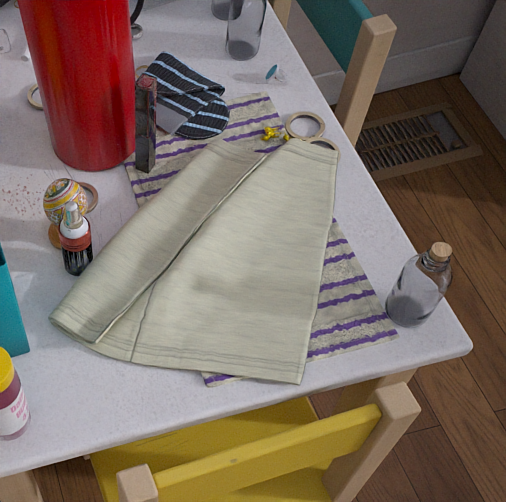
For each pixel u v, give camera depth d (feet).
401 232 2.537
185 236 2.469
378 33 2.927
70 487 3.843
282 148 2.650
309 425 2.176
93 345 2.375
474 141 4.804
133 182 2.703
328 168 2.644
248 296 2.415
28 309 2.479
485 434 3.852
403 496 3.720
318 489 2.842
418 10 4.585
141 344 2.352
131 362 2.356
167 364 2.319
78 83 2.392
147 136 2.558
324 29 3.318
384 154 4.777
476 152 4.749
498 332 4.131
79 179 2.746
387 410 2.159
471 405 3.932
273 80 2.930
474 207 4.552
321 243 2.499
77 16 2.181
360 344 2.323
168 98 2.880
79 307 2.396
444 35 4.817
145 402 2.285
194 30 3.102
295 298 2.398
